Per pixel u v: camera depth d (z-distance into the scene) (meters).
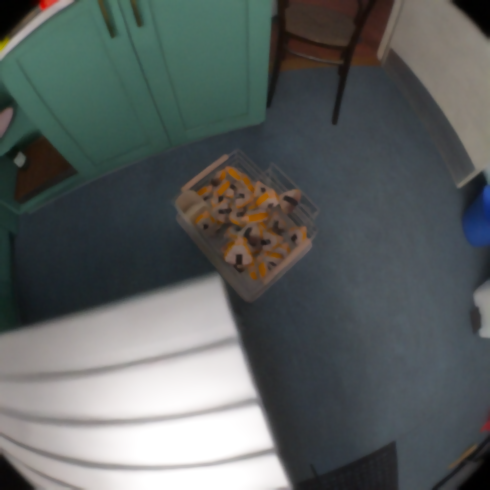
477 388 0.932
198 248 1.140
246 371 0.170
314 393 0.997
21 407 0.154
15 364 0.166
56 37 0.408
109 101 0.770
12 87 0.450
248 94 0.980
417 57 1.032
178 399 0.165
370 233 1.146
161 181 1.213
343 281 1.101
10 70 0.379
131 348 0.173
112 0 0.391
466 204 1.181
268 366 1.028
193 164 1.230
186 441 0.157
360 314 1.068
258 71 0.864
